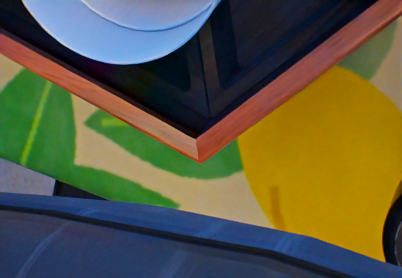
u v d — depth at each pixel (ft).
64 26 1.022
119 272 0.186
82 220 0.202
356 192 1.524
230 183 1.587
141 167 1.630
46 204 0.211
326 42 1.270
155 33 1.043
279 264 0.181
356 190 1.523
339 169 1.521
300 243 0.189
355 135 1.496
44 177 4.712
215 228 0.196
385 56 1.443
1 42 1.422
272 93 1.316
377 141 1.488
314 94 1.495
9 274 0.192
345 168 1.517
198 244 0.189
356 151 1.503
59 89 1.633
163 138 1.388
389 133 1.478
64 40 1.007
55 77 1.412
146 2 1.106
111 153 1.639
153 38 1.030
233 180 1.584
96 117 1.627
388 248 1.156
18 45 1.415
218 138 1.361
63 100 1.637
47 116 1.656
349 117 1.490
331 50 1.272
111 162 1.645
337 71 1.473
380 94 1.463
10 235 0.200
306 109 1.506
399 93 1.454
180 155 1.600
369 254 1.549
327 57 1.276
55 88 1.634
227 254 0.185
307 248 0.187
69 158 1.668
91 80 1.401
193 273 0.182
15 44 1.416
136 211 0.205
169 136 1.384
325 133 1.509
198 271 0.182
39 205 0.210
